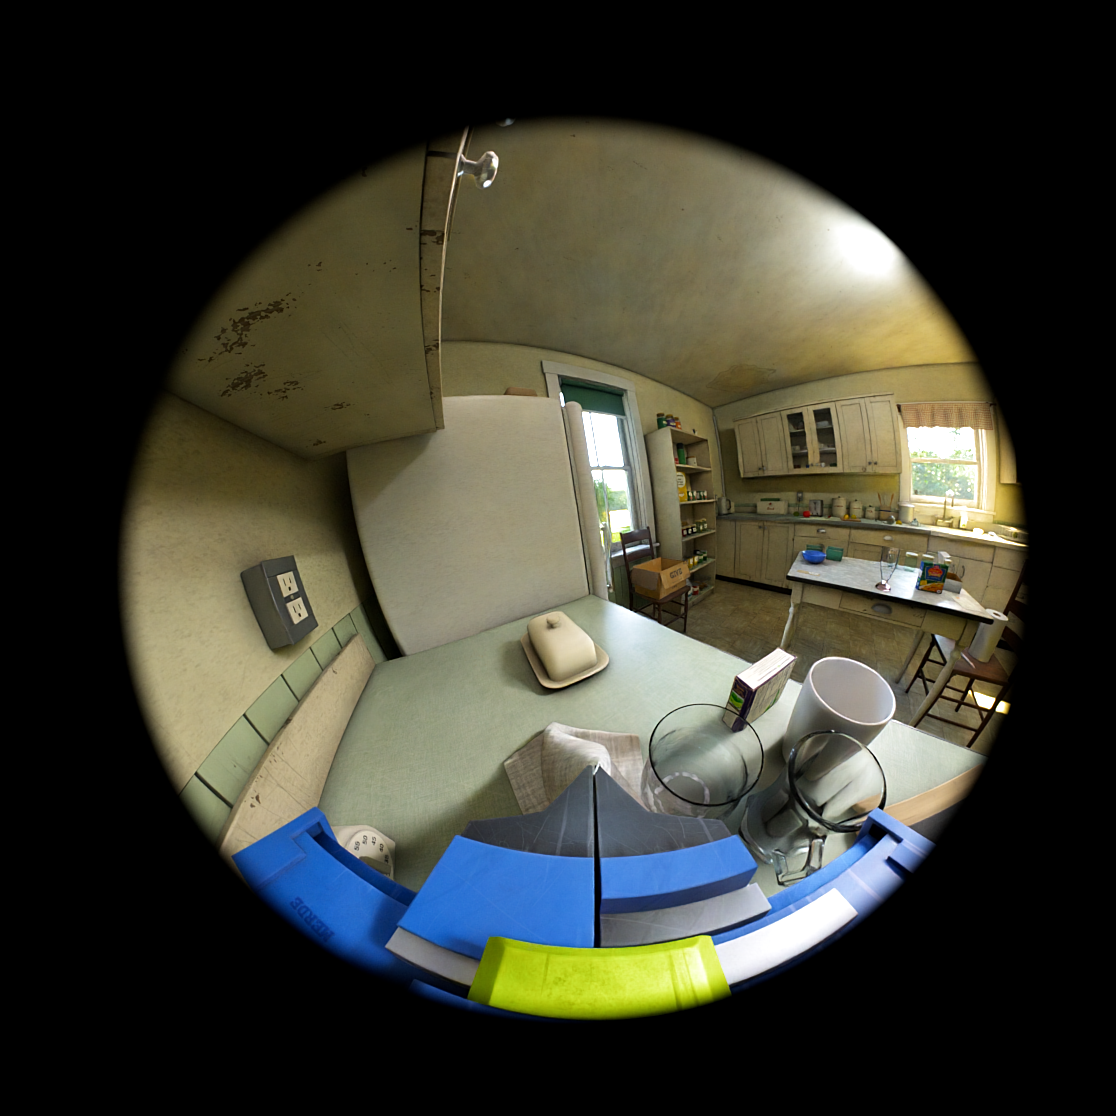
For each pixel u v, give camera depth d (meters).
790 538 1.686
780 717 0.157
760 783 0.105
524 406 0.478
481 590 0.512
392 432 0.303
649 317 0.901
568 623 0.367
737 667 0.255
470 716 0.250
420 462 0.391
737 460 2.385
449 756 0.185
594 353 1.327
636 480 1.894
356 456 0.313
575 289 0.678
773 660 0.170
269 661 0.114
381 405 0.215
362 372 0.138
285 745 0.081
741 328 0.826
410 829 0.093
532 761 0.180
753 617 1.682
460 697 0.287
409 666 0.368
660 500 1.887
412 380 0.195
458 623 0.493
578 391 1.443
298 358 0.066
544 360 1.211
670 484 1.737
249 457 0.096
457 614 0.490
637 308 0.827
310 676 0.179
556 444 0.542
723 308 0.692
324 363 0.093
